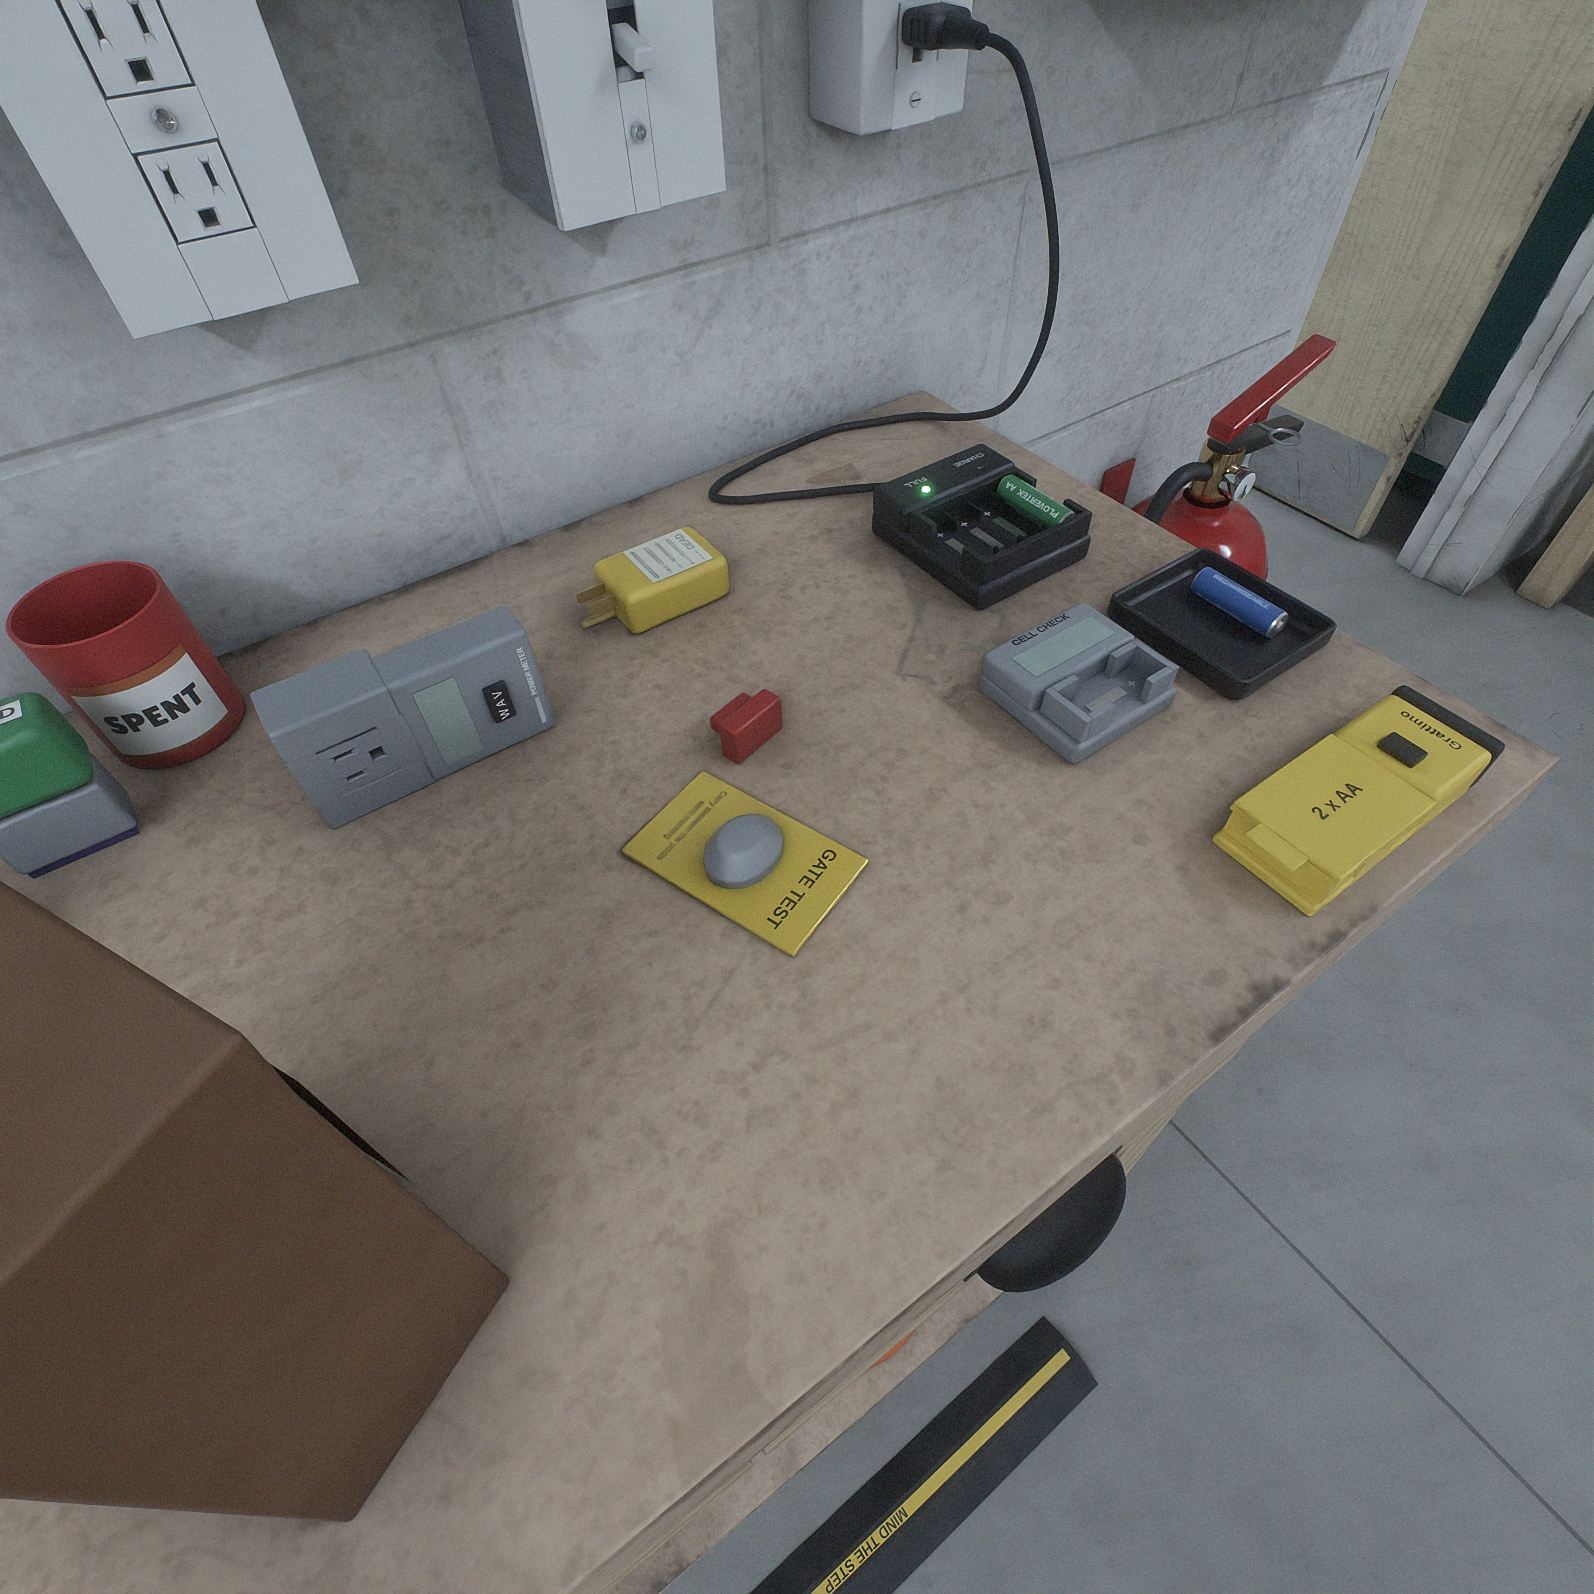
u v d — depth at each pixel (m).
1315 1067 1.242
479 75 0.386
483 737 0.411
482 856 0.385
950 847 0.382
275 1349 0.186
